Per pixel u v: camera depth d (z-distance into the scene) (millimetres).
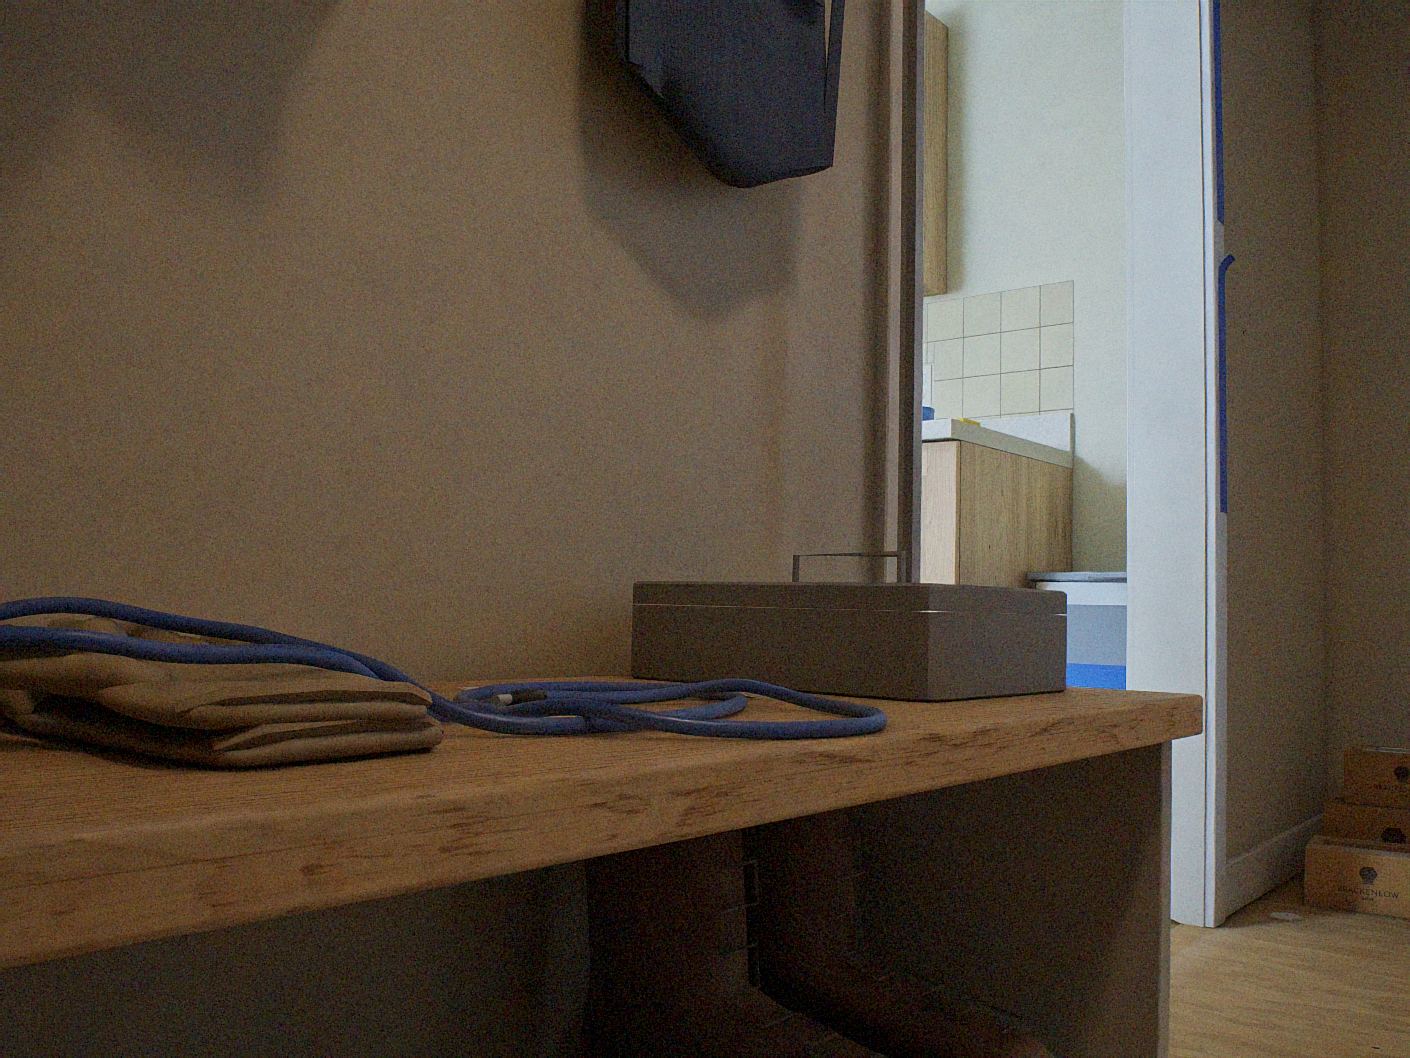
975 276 3189
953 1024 745
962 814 882
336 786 322
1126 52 2108
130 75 629
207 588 657
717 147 907
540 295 852
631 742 447
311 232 712
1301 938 1856
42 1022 583
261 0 689
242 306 677
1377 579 2510
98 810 274
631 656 844
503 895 812
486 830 336
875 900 925
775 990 812
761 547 1041
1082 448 2962
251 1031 669
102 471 615
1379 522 2515
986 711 629
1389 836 2192
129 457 626
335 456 721
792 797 447
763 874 829
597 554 889
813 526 1102
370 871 307
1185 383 1998
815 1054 667
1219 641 1955
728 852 736
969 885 874
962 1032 737
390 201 756
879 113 1207
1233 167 2143
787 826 825
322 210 718
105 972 608
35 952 244
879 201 1200
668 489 951
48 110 597
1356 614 2532
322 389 715
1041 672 776
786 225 1081
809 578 1095
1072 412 2982
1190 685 1959
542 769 367
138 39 633
